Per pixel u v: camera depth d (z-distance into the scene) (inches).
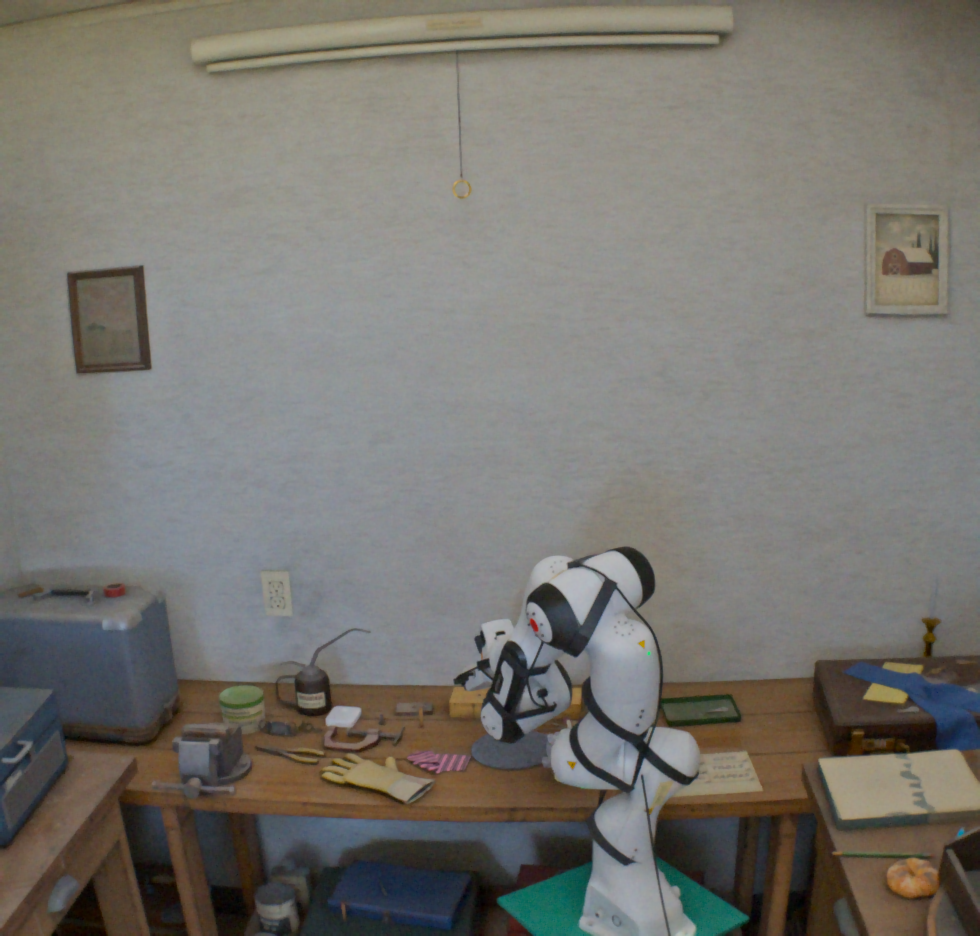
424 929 88.70
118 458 97.28
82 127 90.50
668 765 65.79
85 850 68.48
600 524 95.01
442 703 95.45
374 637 99.15
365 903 90.43
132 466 97.34
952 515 92.24
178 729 90.49
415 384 93.50
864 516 92.93
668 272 89.62
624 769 66.44
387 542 96.94
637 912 66.72
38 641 85.31
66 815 67.75
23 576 101.00
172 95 89.30
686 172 87.59
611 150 87.69
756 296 89.45
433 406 93.81
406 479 95.48
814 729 85.89
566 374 92.27
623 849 67.80
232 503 97.32
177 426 96.10
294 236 91.39
